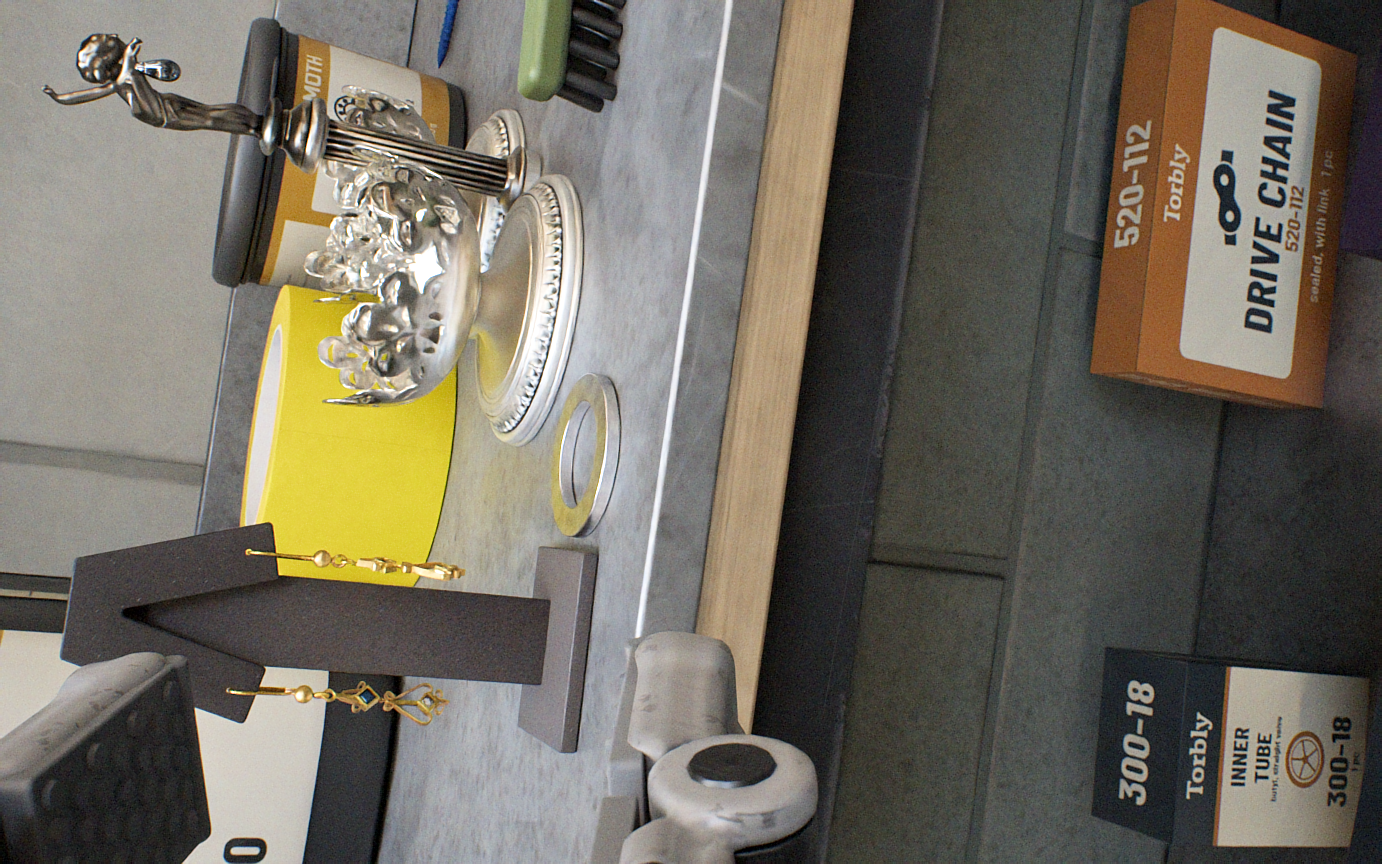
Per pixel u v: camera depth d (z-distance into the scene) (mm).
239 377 635
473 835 356
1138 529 895
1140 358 759
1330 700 750
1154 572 903
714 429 272
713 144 269
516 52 442
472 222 343
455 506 431
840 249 318
